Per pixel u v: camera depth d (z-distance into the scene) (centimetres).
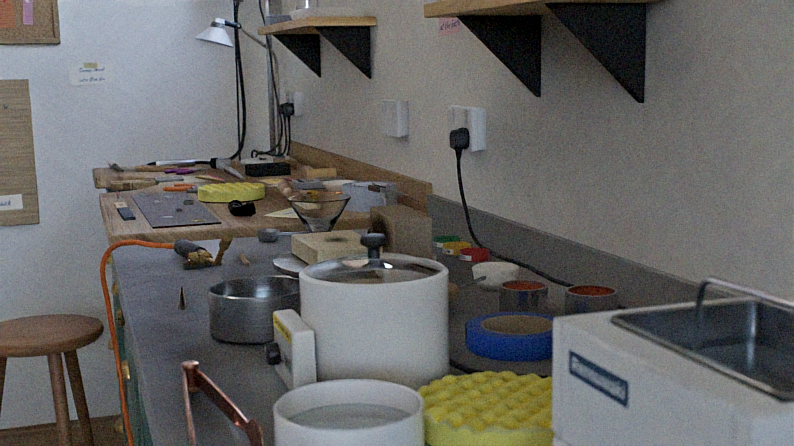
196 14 307.3
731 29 103.7
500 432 76.6
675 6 112.9
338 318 88.6
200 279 146.3
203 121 312.7
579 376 60.5
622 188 126.5
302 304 92.5
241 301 110.0
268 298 110.1
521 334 104.1
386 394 79.9
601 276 129.9
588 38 116.3
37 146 297.8
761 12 99.1
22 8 289.9
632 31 118.0
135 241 170.1
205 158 314.5
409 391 78.0
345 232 154.4
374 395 80.4
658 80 117.2
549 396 83.9
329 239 148.4
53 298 305.6
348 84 246.7
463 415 80.0
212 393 90.0
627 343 57.3
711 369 52.7
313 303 90.3
